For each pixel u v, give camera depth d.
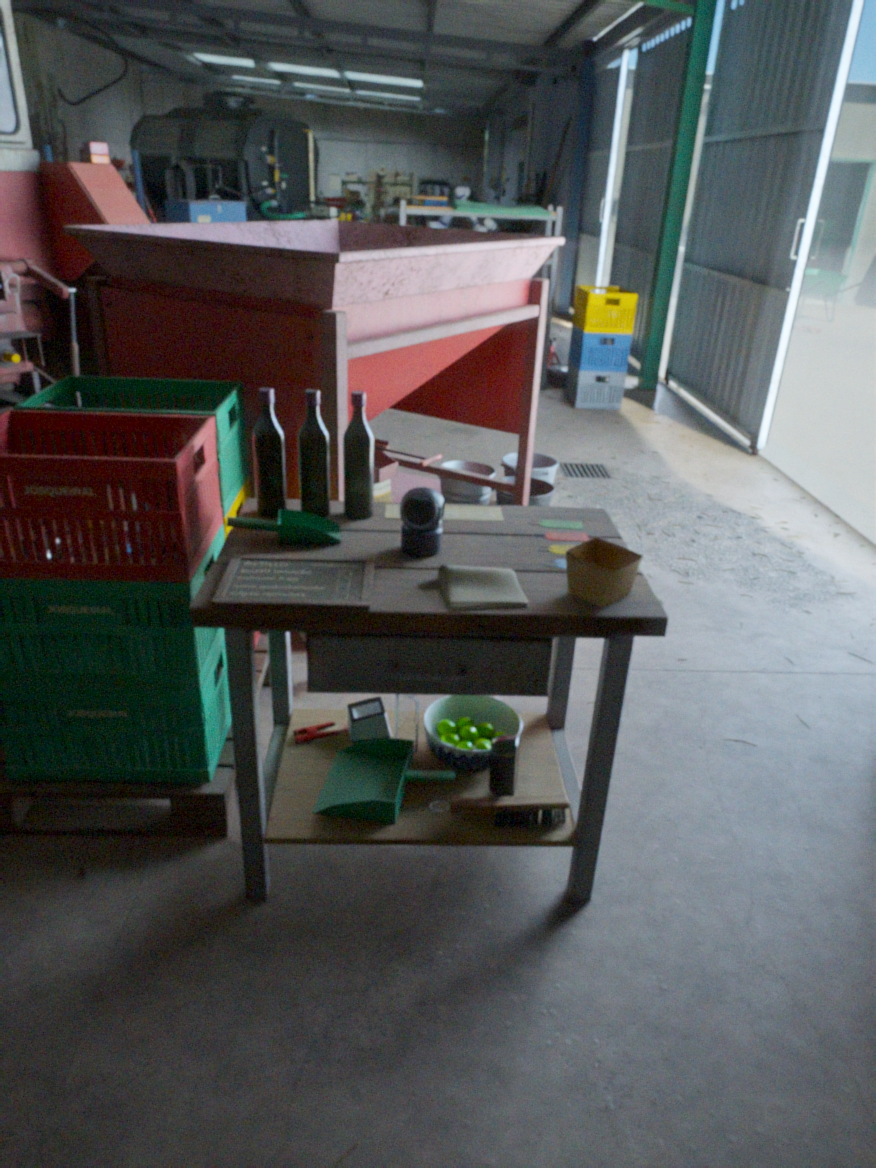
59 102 13.514
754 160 5.610
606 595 1.594
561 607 1.610
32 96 12.550
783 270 5.102
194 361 2.613
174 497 1.741
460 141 22.107
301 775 2.058
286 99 21.563
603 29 9.224
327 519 1.896
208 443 1.972
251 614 1.558
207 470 1.968
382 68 14.672
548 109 12.217
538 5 8.407
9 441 1.997
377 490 3.689
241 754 1.749
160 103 18.916
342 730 2.233
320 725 2.210
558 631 1.594
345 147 22.092
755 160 5.608
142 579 1.820
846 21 4.461
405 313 2.611
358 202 18.317
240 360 2.505
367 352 2.417
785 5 5.160
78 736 2.003
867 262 13.091
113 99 15.945
